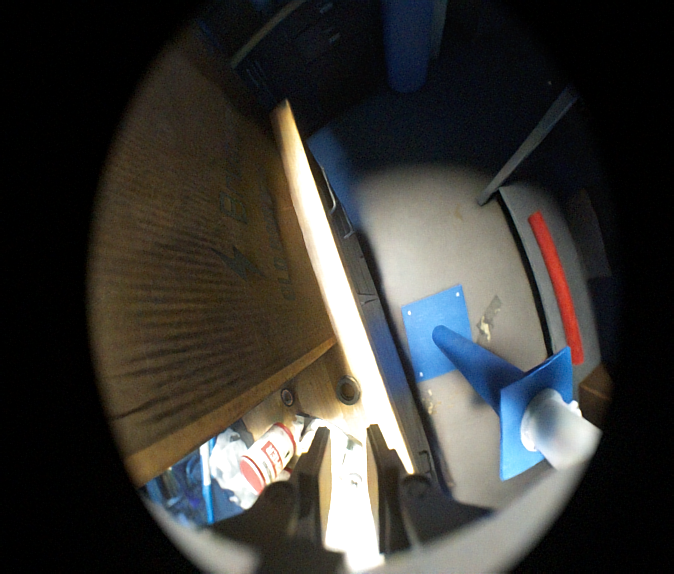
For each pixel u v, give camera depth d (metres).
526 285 0.818
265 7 0.557
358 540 0.163
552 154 0.584
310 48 0.713
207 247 0.086
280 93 0.889
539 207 0.634
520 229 0.679
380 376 0.227
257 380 0.091
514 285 0.849
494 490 0.745
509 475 0.189
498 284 0.888
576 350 0.464
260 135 0.236
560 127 0.672
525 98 0.783
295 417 0.262
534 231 0.621
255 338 0.104
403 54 0.827
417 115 1.092
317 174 0.456
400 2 0.514
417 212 1.072
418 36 0.688
